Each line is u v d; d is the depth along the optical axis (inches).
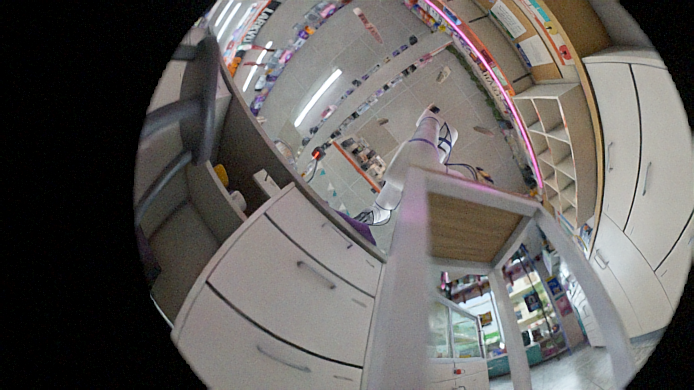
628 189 9.37
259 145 15.16
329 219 21.12
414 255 5.57
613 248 15.33
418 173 12.41
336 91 74.77
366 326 15.31
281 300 9.55
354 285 18.23
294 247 14.12
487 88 67.97
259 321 6.38
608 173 13.46
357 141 77.99
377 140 91.05
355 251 21.84
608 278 17.04
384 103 79.88
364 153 80.57
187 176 7.38
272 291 9.30
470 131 86.70
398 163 18.94
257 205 20.61
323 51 59.77
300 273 13.08
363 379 9.37
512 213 15.80
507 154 92.24
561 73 20.97
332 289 15.22
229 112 11.51
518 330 11.14
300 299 11.31
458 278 160.93
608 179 13.90
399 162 18.93
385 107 81.13
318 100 76.63
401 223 6.92
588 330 24.73
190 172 7.11
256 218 11.39
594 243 23.79
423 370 2.30
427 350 2.80
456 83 72.78
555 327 69.95
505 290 16.01
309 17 37.34
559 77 22.40
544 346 69.80
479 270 18.86
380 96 77.74
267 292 8.80
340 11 44.50
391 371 2.17
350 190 108.55
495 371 68.51
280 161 16.58
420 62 58.27
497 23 24.45
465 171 99.67
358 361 10.95
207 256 10.91
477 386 19.50
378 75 64.29
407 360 2.49
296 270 12.87
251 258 9.08
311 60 61.80
